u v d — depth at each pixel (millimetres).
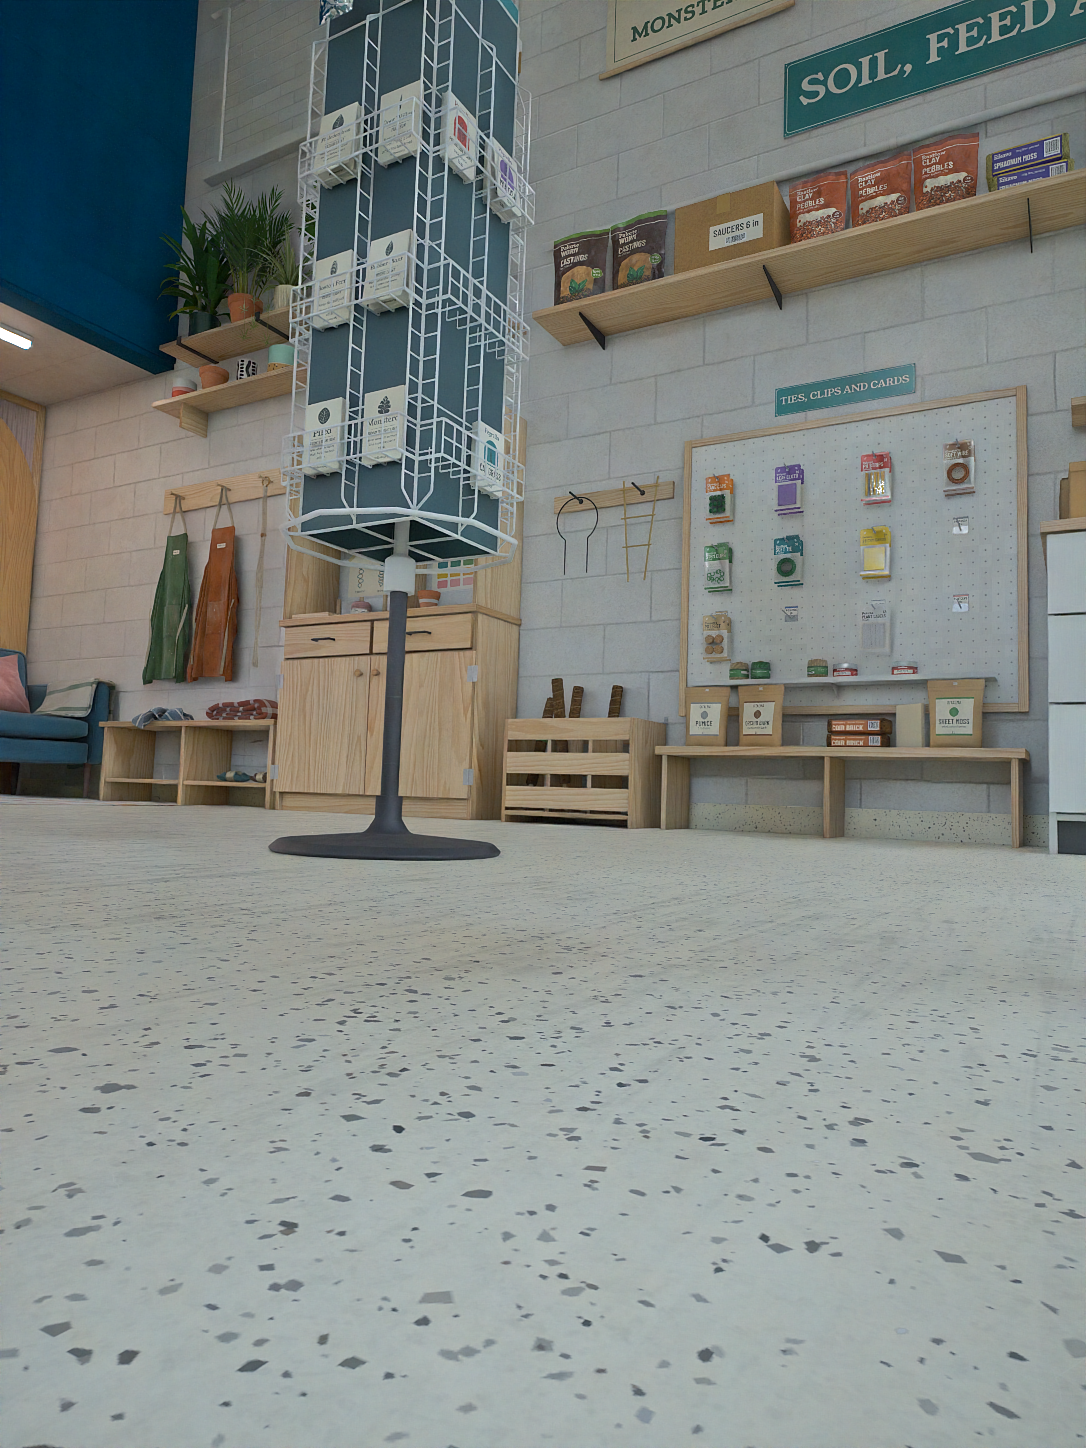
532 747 3822
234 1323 197
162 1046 401
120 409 5582
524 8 4338
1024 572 3065
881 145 3411
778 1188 276
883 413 3334
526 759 3607
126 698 5321
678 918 890
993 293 3219
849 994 561
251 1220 244
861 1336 201
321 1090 351
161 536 5293
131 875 1115
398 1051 406
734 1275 224
